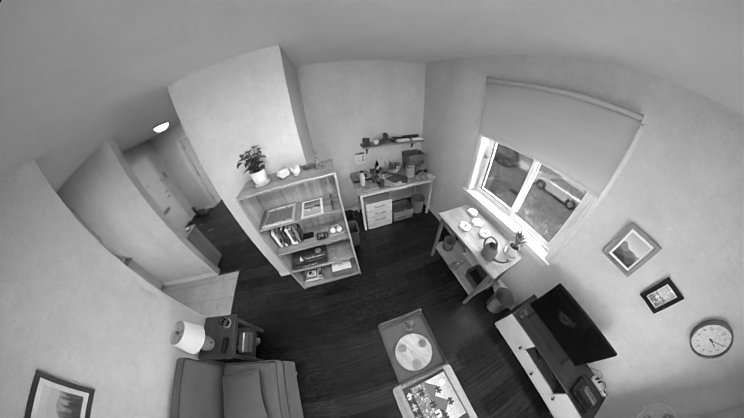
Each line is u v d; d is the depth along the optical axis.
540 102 0.823
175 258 1.519
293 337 1.479
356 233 2.290
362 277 2.100
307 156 1.471
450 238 2.076
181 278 1.748
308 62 1.375
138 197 0.887
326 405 0.976
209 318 1.067
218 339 0.939
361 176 2.265
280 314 1.674
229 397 0.602
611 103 0.378
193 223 3.058
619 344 0.391
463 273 1.792
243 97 0.826
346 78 1.753
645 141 0.281
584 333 0.602
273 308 1.723
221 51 0.491
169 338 0.572
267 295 1.853
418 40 0.935
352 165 2.587
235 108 0.845
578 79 0.518
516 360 1.120
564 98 0.650
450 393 0.806
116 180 0.641
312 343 1.449
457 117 1.767
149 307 0.551
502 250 1.364
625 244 0.471
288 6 0.346
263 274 2.099
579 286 0.800
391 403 1.008
